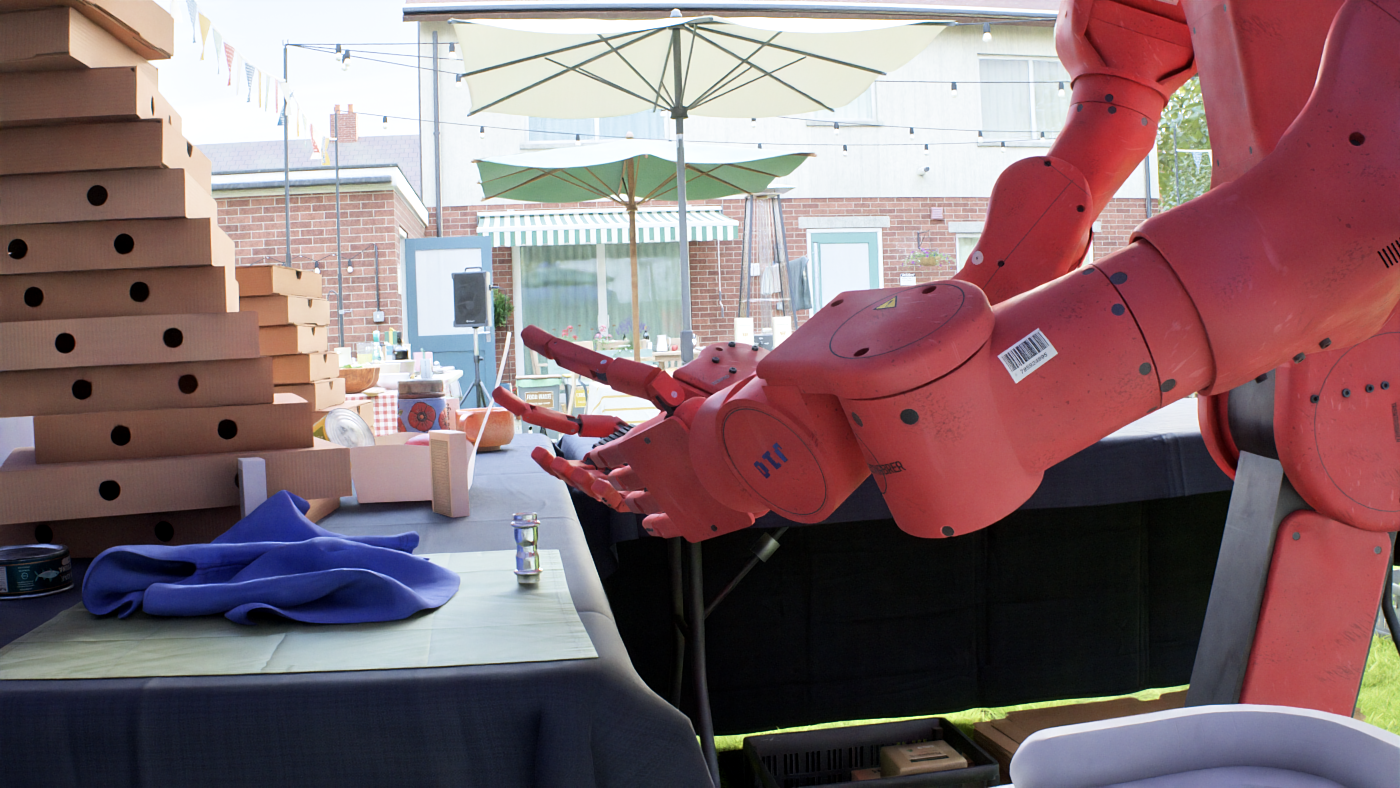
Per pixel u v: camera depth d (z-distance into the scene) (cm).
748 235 1057.2
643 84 633.3
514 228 1376.8
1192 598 291.4
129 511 104.1
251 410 112.7
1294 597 86.0
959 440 53.6
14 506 99.2
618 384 72.9
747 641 271.4
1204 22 90.4
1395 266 50.0
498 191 834.8
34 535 107.8
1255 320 52.0
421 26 1479.2
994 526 280.2
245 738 64.6
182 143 112.7
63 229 104.6
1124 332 53.0
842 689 276.7
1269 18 83.6
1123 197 1637.4
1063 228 106.1
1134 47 108.0
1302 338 53.5
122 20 102.5
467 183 1498.6
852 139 1572.9
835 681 276.4
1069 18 109.7
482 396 1045.8
